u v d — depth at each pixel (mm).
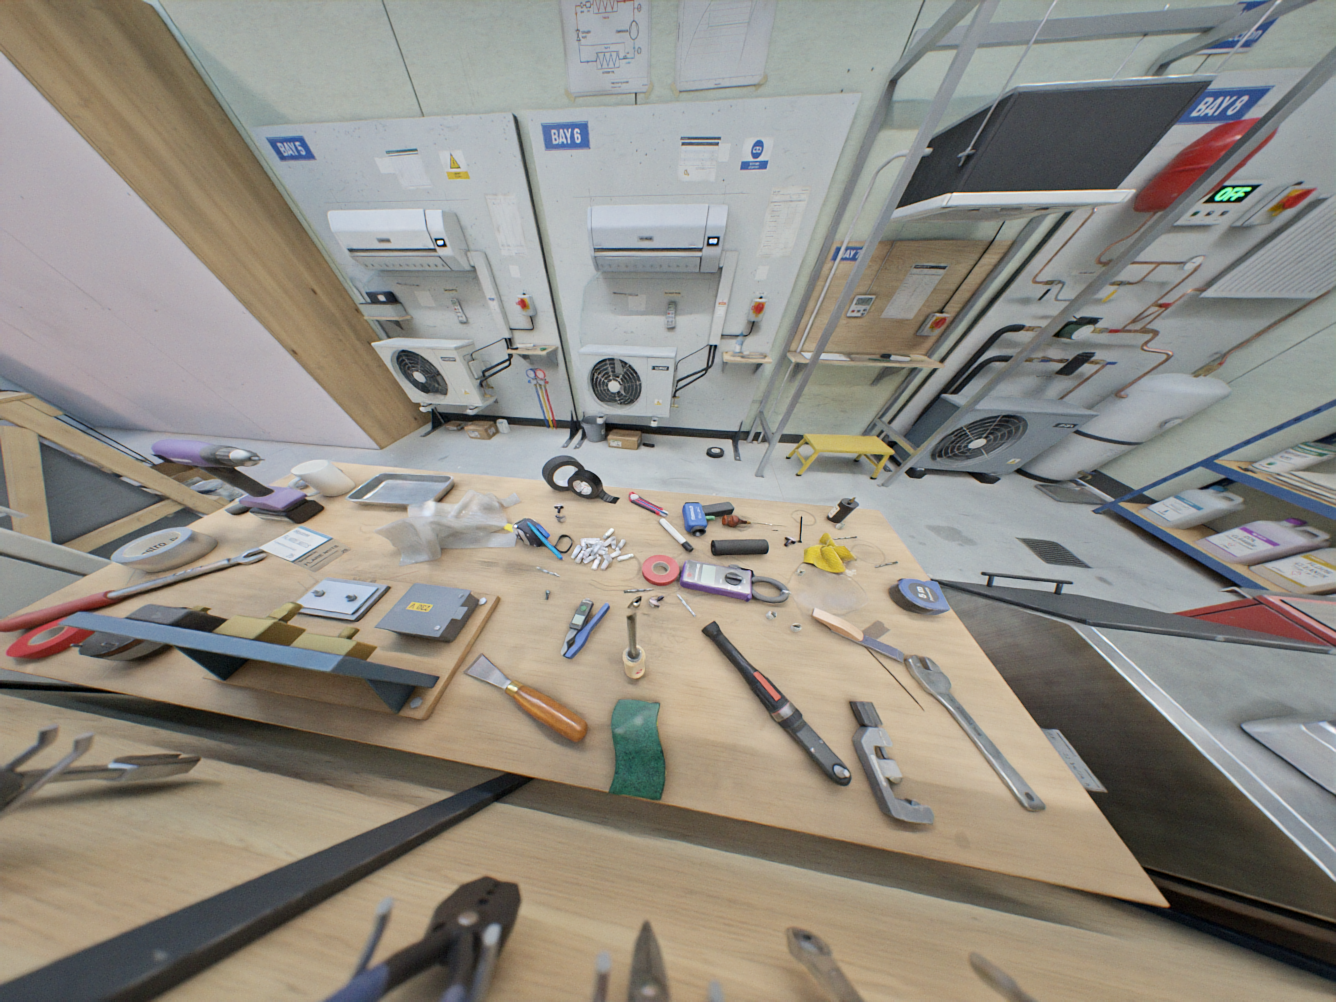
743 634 481
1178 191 1194
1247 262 1393
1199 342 1700
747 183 1455
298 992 122
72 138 1213
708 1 1134
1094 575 1576
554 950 165
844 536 658
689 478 2287
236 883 173
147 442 2719
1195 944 317
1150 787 353
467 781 439
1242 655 405
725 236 1621
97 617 307
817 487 2200
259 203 1710
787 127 1306
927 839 309
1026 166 1006
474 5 1210
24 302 1891
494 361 2428
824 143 1327
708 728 382
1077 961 245
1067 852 302
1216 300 1553
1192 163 1152
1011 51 1131
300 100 1481
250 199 1674
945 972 203
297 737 519
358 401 2379
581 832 329
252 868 187
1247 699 363
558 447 2673
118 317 1882
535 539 595
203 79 1471
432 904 184
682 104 1296
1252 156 1105
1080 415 1784
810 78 1236
